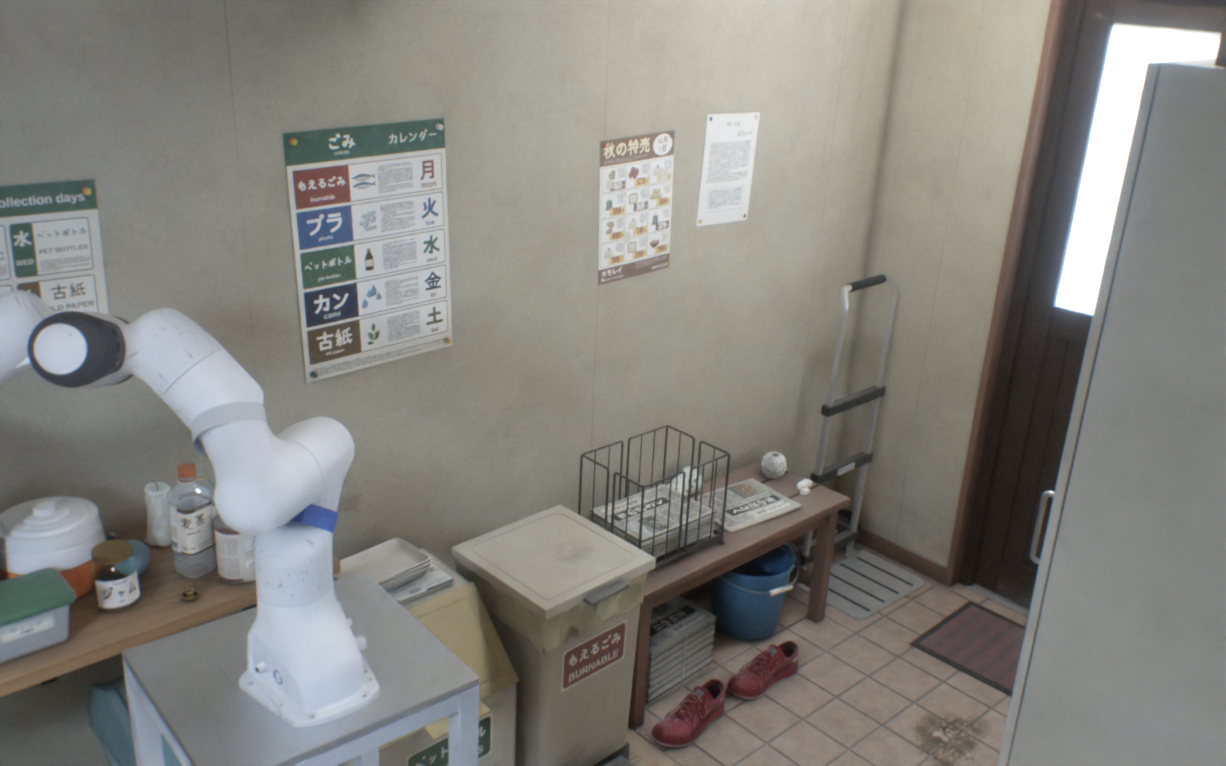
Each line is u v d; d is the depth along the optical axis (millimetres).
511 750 2516
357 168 2256
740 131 3017
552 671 2463
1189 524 1691
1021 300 3317
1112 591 1805
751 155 3080
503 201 2535
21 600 1760
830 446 3832
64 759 2211
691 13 2764
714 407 3314
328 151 2202
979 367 3416
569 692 2532
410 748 2293
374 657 1774
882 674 3206
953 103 3293
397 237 2368
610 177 2739
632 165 2777
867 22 3256
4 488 1975
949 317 3454
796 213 3301
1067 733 1923
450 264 2486
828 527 3303
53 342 1492
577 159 2650
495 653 2448
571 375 2855
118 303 2014
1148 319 1669
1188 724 1759
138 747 1805
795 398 3596
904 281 3544
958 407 3500
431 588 2459
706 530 2968
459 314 2545
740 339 3301
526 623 2444
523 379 2743
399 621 1869
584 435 2958
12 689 1729
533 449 2841
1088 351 1748
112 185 1946
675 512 2951
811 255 3418
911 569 3763
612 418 3014
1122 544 1776
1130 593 1784
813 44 3120
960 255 3381
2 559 1865
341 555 2525
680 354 3131
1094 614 1837
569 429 2911
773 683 3125
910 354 3586
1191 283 1613
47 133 1851
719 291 3165
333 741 1594
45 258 1906
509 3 2390
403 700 1679
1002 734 2989
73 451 2040
